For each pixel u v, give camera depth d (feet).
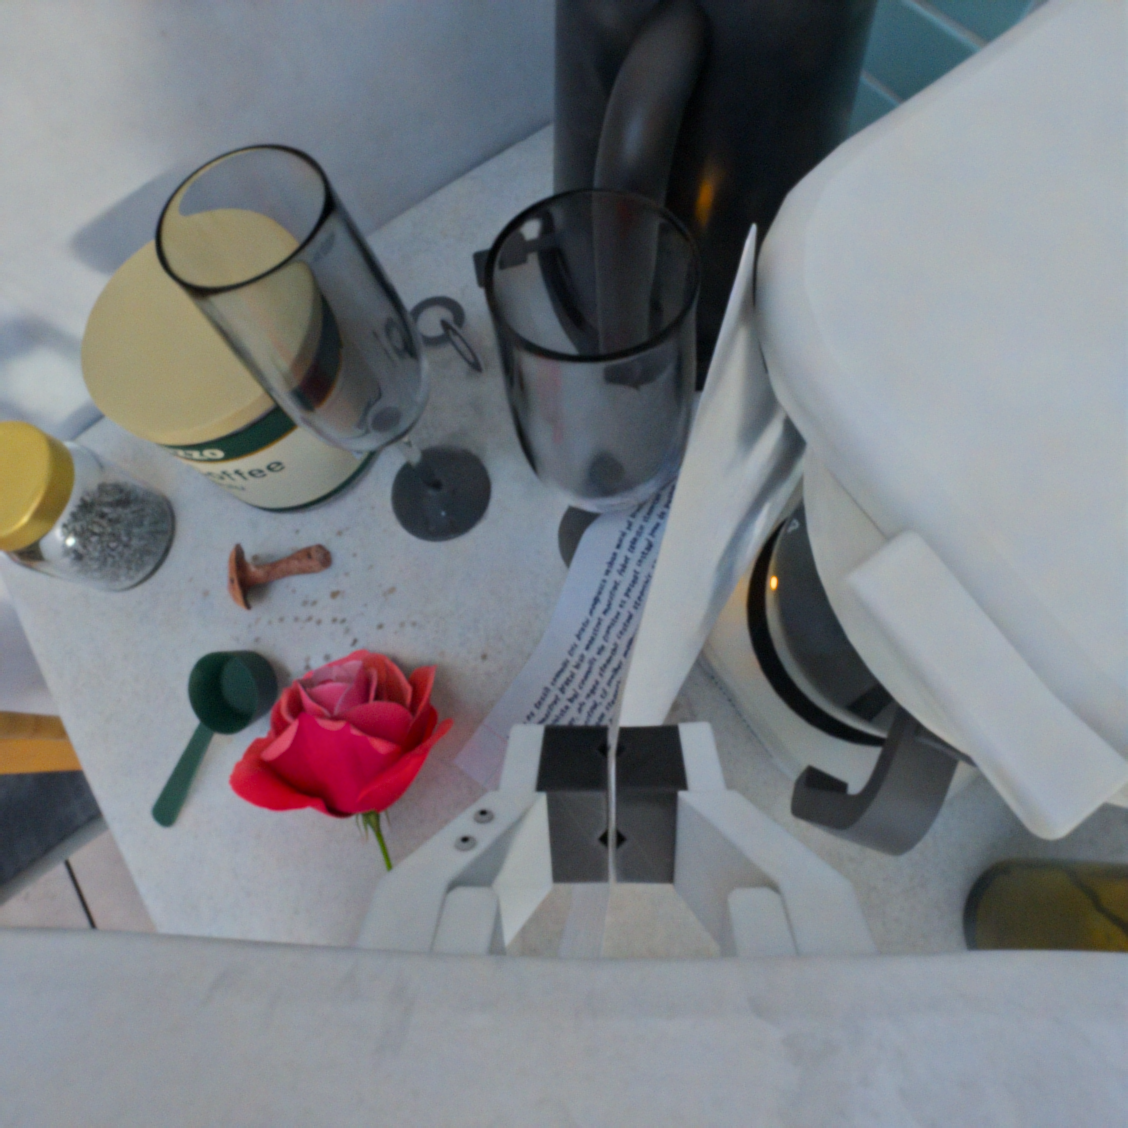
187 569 1.240
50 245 1.052
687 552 0.541
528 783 0.283
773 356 0.328
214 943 0.180
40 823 4.078
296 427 1.009
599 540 1.020
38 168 0.960
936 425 0.290
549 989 0.164
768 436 0.649
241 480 1.077
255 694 1.141
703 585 0.710
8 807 4.128
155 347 0.935
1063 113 0.335
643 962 0.174
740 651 0.992
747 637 0.997
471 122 1.380
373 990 0.164
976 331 0.302
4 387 1.189
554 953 0.996
